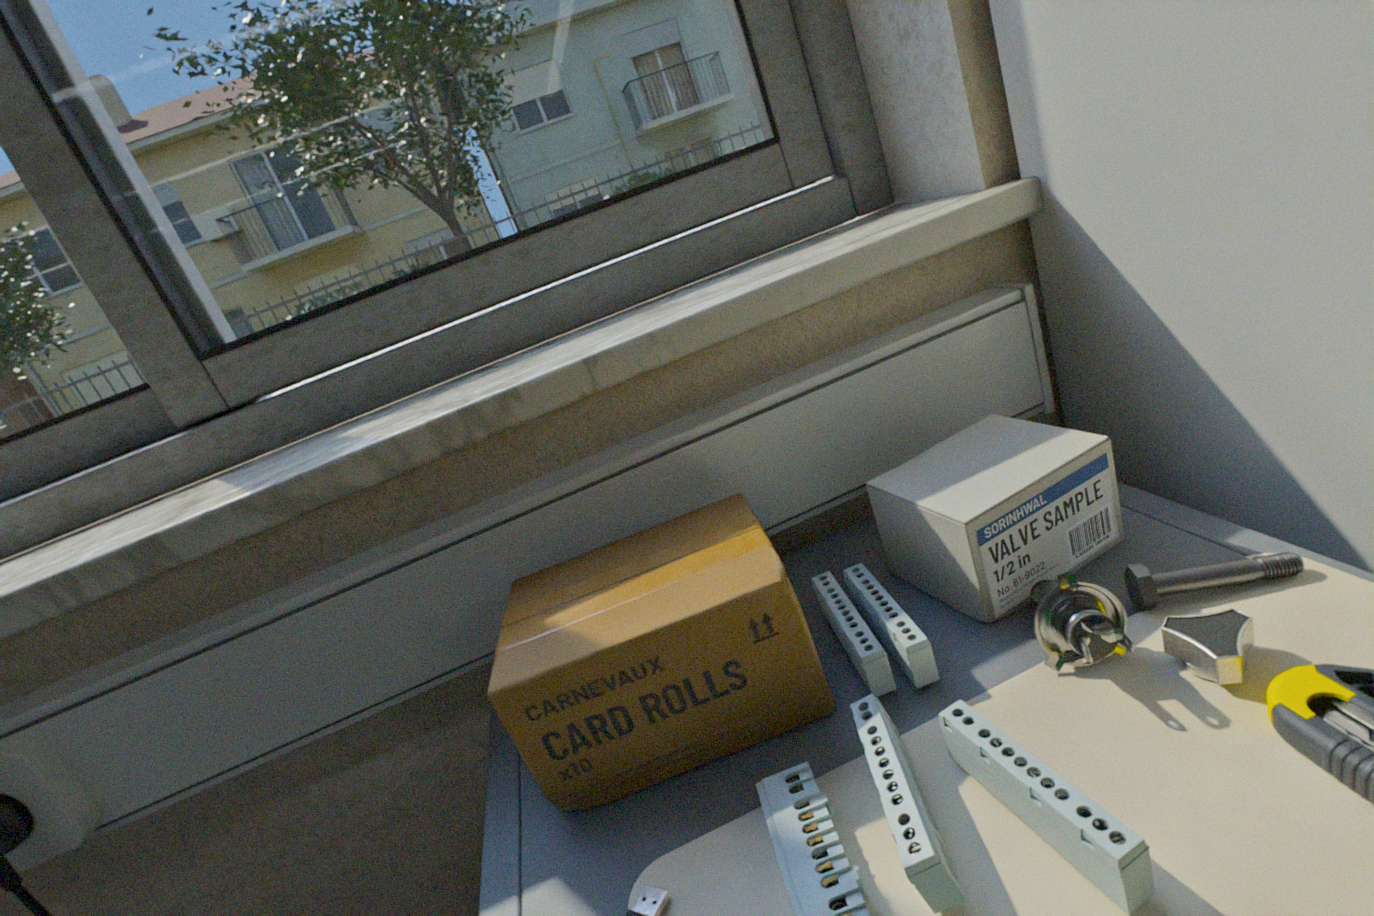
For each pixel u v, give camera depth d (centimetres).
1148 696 30.5
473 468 47.6
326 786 51.0
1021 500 37.0
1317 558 34.4
